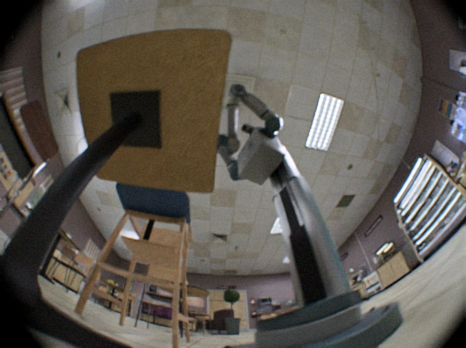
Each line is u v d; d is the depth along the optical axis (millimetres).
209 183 775
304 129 3084
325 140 3351
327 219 4887
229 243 5223
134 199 855
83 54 346
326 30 1932
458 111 1071
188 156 686
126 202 869
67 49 1425
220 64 487
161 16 1678
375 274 3409
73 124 2482
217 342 782
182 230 884
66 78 1807
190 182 766
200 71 496
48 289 331
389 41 1783
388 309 169
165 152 667
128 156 660
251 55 2271
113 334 255
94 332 108
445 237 1320
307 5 1665
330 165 3627
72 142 2728
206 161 706
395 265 2805
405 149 3457
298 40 2099
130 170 705
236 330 2372
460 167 1163
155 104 540
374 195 4493
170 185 770
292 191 805
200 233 4824
